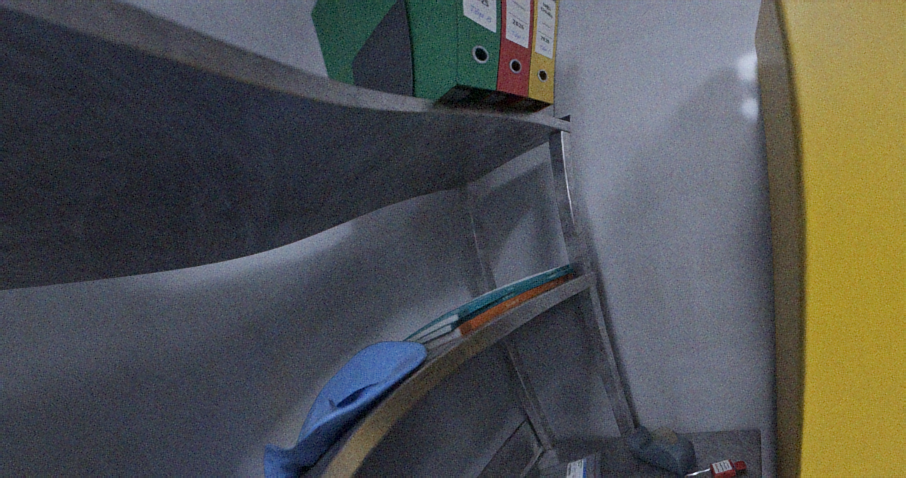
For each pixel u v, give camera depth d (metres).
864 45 0.078
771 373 0.751
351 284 0.197
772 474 0.960
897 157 0.145
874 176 0.158
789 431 0.415
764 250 0.572
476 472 0.611
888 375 0.256
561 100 0.318
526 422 0.712
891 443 0.302
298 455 0.080
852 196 0.169
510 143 0.275
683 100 0.365
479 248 0.445
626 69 0.291
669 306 0.652
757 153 0.445
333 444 0.128
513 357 0.613
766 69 0.202
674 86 0.339
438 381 0.226
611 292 0.628
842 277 0.208
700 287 0.625
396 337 0.356
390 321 0.331
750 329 0.684
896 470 0.325
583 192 0.481
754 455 0.696
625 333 0.692
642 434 0.711
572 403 0.816
